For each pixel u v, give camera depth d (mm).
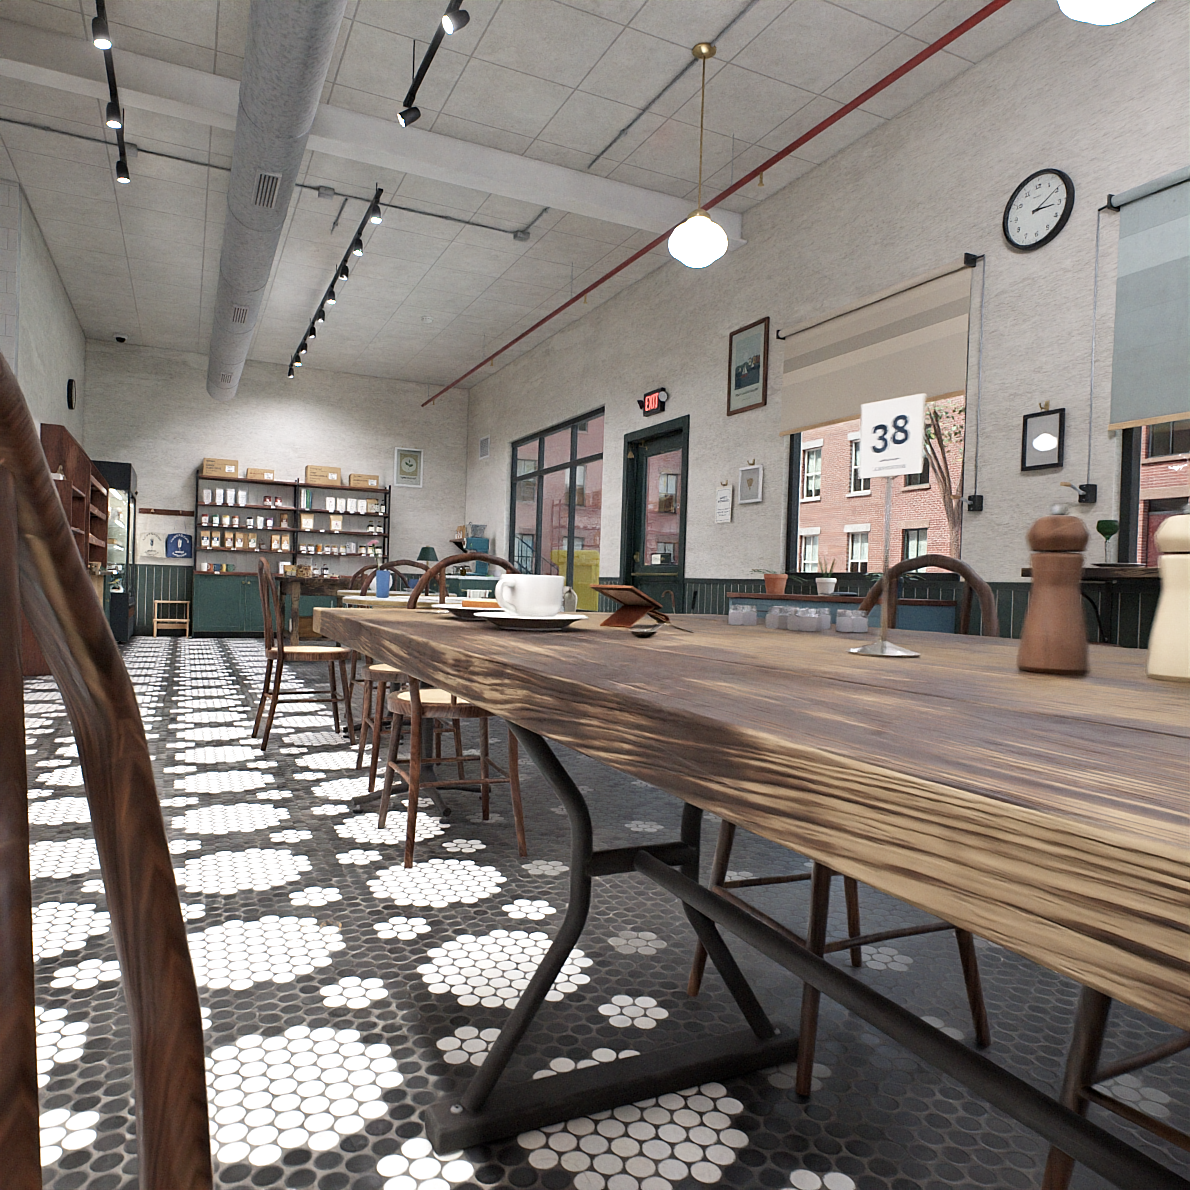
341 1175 1166
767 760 355
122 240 7188
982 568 4326
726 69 4554
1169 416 3482
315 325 9446
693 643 919
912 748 333
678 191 5973
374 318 9122
